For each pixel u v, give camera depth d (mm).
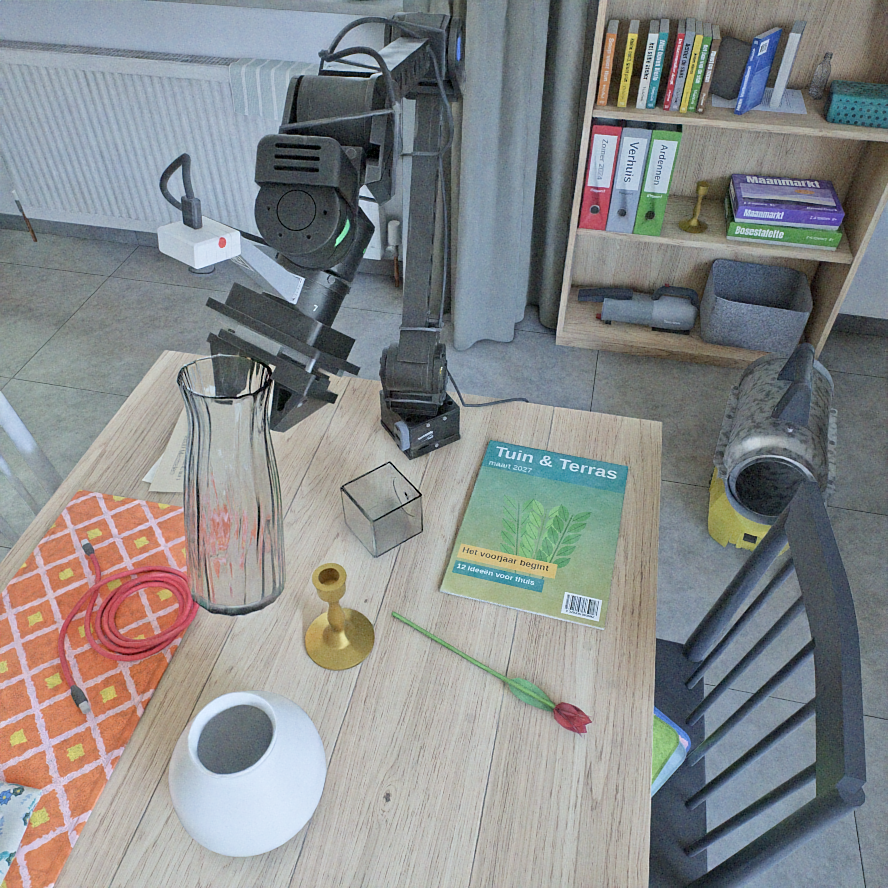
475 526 1051
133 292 2792
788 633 1792
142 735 849
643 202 2146
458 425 1151
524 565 1005
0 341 2587
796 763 1578
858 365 2489
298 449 1163
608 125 2056
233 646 926
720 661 1741
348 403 1236
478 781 813
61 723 854
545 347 2559
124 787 809
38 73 2495
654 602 970
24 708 866
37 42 2495
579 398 2377
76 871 752
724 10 2015
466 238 2227
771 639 974
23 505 2073
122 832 777
